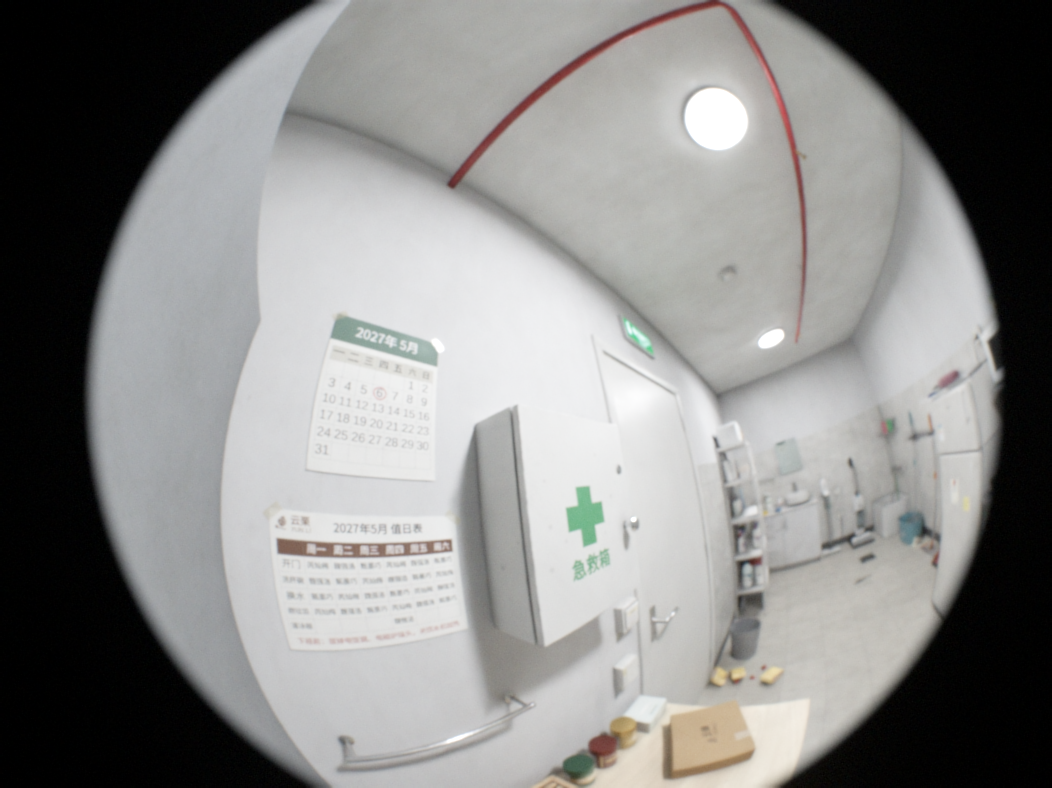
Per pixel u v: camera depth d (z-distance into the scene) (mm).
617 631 565
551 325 855
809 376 2578
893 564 654
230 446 199
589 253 1198
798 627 951
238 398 224
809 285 1339
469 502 454
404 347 462
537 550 361
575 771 180
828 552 1716
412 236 555
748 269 1274
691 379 2347
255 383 249
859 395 1978
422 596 323
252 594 145
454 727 212
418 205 601
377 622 256
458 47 298
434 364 499
